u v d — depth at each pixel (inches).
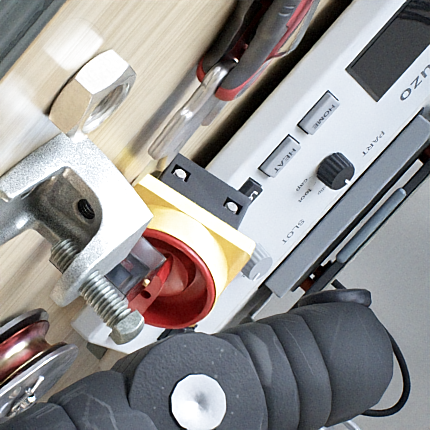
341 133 24.99
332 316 5.52
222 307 26.89
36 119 13.35
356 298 5.64
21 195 14.79
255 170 23.84
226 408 5.19
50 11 11.37
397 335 46.07
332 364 5.40
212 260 20.36
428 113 34.61
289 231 26.46
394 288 46.12
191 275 20.94
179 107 19.33
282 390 5.30
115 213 14.29
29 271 19.41
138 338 25.44
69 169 14.32
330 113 23.86
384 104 25.31
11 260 17.71
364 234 27.47
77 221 15.09
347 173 25.21
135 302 20.82
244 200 21.96
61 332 27.75
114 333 13.86
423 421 45.77
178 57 16.67
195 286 21.26
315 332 5.46
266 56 17.33
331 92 23.66
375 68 24.02
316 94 23.37
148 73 15.96
